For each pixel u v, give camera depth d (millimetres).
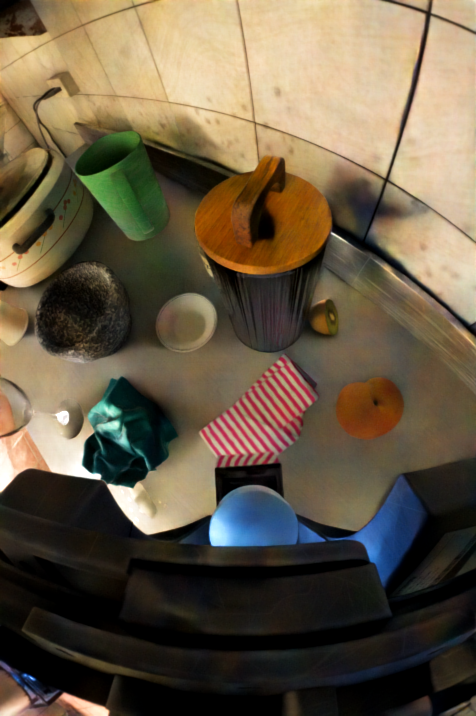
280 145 322
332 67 172
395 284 344
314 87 208
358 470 353
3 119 584
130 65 323
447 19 58
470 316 290
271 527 109
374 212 308
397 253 328
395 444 354
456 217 213
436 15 61
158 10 186
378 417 303
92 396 451
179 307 457
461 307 295
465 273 254
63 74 422
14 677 557
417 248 292
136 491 393
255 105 283
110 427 376
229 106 311
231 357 432
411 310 354
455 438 335
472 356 303
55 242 471
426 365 376
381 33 108
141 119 472
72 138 846
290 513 111
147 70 319
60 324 437
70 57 361
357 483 348
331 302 395
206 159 468
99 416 417
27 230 406
